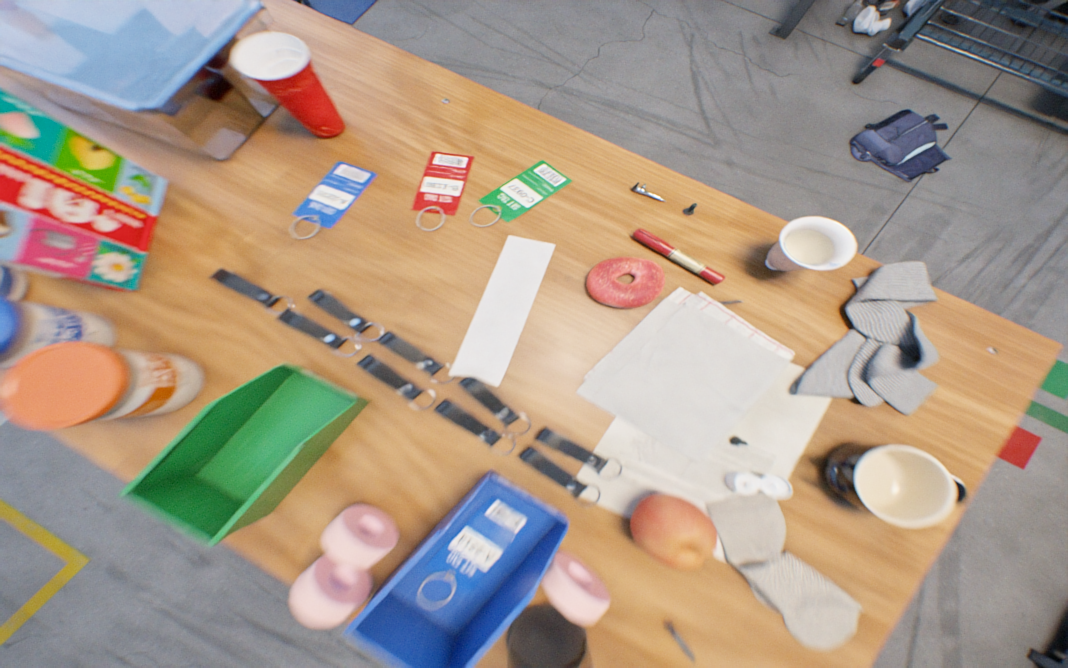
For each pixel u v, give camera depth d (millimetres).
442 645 338
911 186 1434
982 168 1452
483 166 477
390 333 410
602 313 436
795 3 1627
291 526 385
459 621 364
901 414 412
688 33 1590
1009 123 1497
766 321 434
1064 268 1363
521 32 1588
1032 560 1154
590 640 364
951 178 1442
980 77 1545
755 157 1460
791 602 351
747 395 399
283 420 404
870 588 374
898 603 372
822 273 447
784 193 1426
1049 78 1307
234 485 390
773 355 413
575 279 445
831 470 360
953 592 1134
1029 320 1320
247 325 431
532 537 380
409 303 437
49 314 373
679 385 409
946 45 1327
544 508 355
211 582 1133
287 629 1107
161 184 464
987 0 1383
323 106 435
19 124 332
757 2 1628
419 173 475
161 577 1136
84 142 380
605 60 1558
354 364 422
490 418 409
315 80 408
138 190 434
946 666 1092
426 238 455
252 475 392
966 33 1595
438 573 372
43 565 1142
